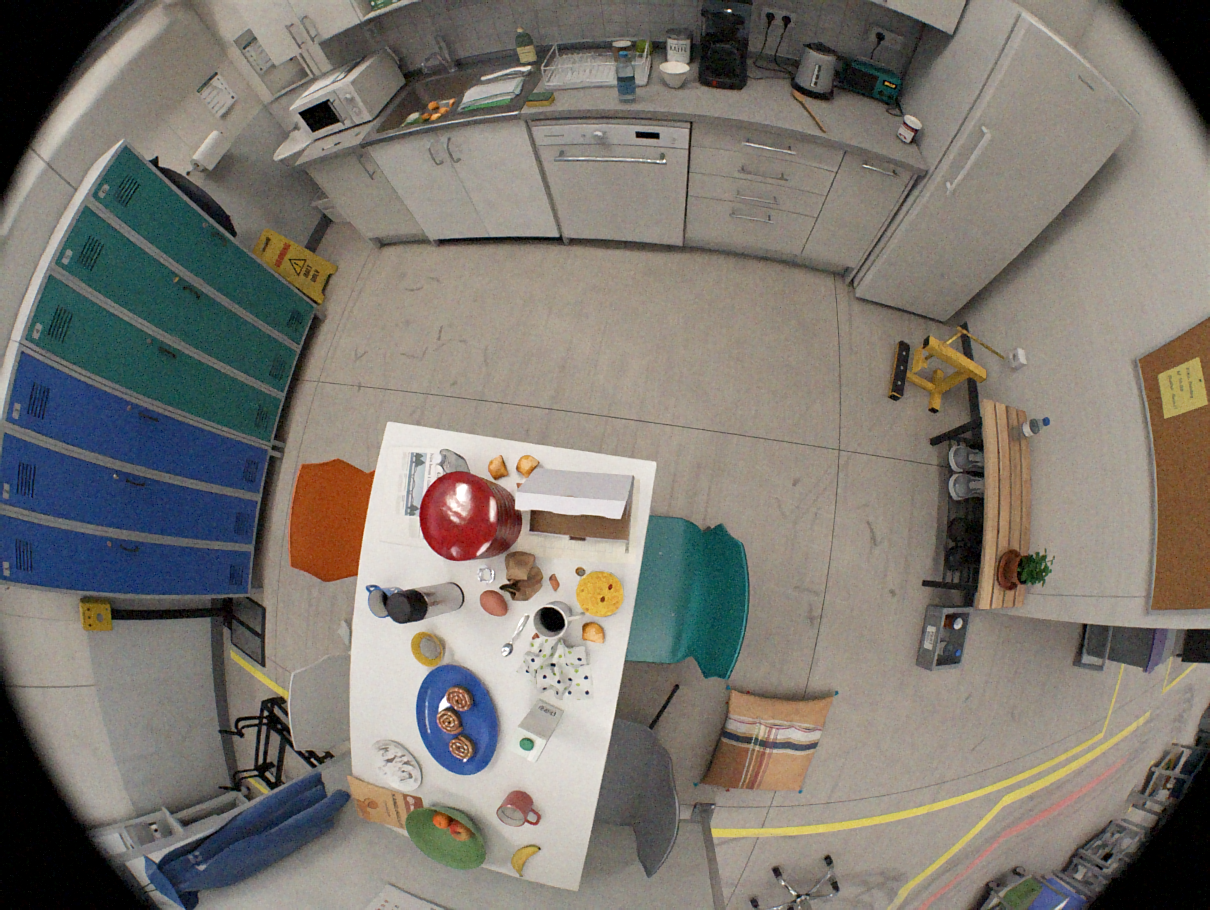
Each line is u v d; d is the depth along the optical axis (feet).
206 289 3.917
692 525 4.081
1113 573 2.081
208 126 3.264
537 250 6.862
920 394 5.768
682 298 6.417
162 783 2.307
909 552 5.234
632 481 3.260
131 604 3.276
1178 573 1.066
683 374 6.120
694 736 4.903
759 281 6.407
